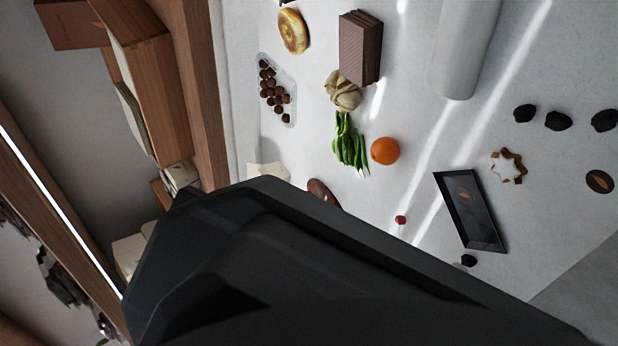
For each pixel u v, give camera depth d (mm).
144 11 741
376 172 987
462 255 847
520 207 688
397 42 749
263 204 98
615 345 1868
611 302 1789
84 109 1027
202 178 1028
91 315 1659
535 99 584
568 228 632
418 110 782
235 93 1267
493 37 594
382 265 97
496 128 658
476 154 714
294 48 989
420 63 727
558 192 619
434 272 104
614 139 522
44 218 740
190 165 1036
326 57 948
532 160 631
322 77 997
